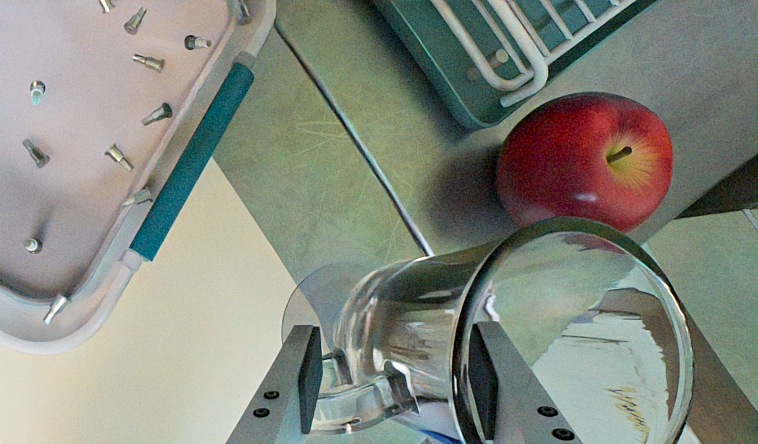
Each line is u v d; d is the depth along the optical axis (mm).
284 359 136
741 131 301
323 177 270
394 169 274
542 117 230
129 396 253
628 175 218
